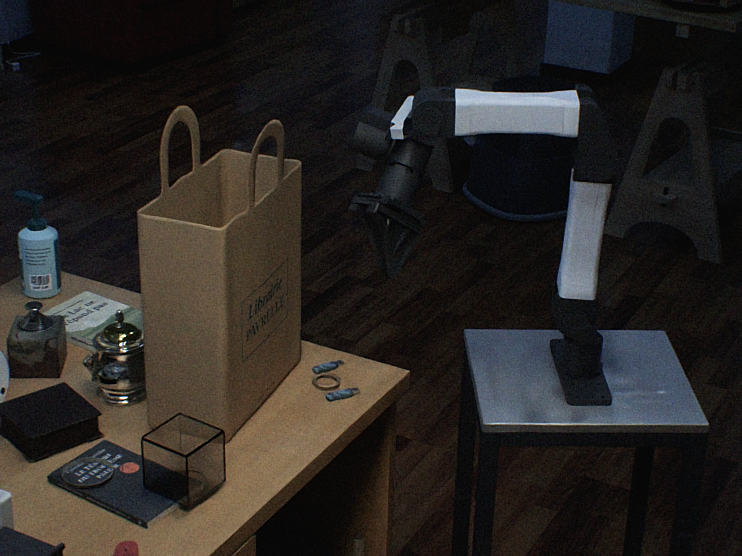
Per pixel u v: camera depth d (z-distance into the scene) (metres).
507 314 4.362
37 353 2.092
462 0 5.324
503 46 7.021
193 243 1.838
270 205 1.943
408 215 2.087
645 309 4.414
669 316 4.374
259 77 6.475
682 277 4.632
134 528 1.775
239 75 6.495
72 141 5.659
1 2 6.600
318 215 5.033
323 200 5.160
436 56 6.839
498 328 4.276
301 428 1.999
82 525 1.779
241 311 1.918
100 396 2.052
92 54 6.531
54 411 1.951
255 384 2.013
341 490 2.291
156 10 6.467
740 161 5.035
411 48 5.129
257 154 1.867
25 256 2.315
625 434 2.132
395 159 2.088
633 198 4.831
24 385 2.091
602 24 6.376
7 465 1.897
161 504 1.805
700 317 4.373
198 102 6.133
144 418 2.014
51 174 5.331
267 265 1.971
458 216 5.053
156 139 5.702
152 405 1.969
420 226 2.104
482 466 2.148
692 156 4.653
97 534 1.762
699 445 2.143
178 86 6.328
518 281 4.577
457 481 2.490
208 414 1.942
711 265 4.723
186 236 1.837
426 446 3.667
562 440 2.134
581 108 2.024
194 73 6.507
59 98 6.140
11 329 2.102
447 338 4.210
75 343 2.205
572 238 2.134
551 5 6.462
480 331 2.384
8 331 2.243
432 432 3.730
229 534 1.769
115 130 5.787
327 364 2.151
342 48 6.926
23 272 2.333
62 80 6.369
